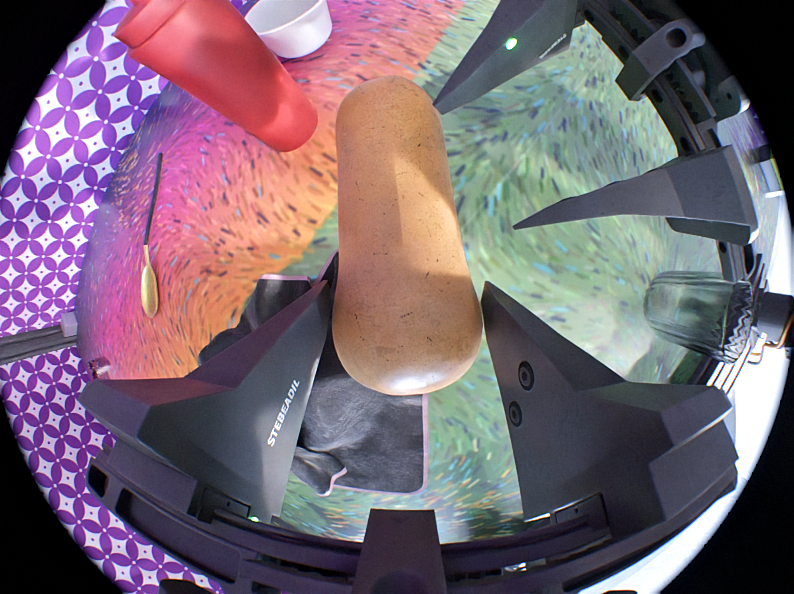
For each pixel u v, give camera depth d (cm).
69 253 23.8
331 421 18.0
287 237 21.2
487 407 20.2
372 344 7.9
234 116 13.3
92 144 18.0
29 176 9.6
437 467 21.3
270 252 21.6
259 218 21.5
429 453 21.2
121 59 12.9
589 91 16.4
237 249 22.0
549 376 5.3
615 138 16.6
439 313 7.8
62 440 16.7
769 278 12.2
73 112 11.6
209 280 22.7
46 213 15.6
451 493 21.4
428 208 8.4
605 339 18.4
